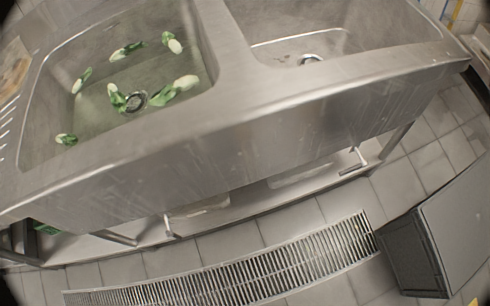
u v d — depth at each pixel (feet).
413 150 4.082
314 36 2.898
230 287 3.353
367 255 3.378
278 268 3.777
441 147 4.046
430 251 2.137
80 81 1.957
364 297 3.073
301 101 1.234
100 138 1.238
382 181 3.889
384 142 4.208
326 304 3.107
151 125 1.241
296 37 2.902
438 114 4.391
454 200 2.268
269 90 1.279
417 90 1.713
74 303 3.154
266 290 3.622
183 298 3.301
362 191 3.851
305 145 1.869
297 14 2.641
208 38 1.521
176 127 1.221
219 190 2.072
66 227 1.752
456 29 4.476
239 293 3.626
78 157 1.196
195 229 3.148
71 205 1.462
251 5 2.383
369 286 3.144
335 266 3.402
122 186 1.491
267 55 2.776
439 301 2.753
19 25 1.648
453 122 4.274
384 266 3.253
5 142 1.378
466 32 4.668
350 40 2.846
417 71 1.313
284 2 2.452
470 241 1.996
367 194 3.819
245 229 3.747
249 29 2.655
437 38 1.575
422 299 2.856
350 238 3.591
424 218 2.239
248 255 3.562
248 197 3.298
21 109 1.493
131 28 2.118
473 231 2.042
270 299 3.228
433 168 3.877
